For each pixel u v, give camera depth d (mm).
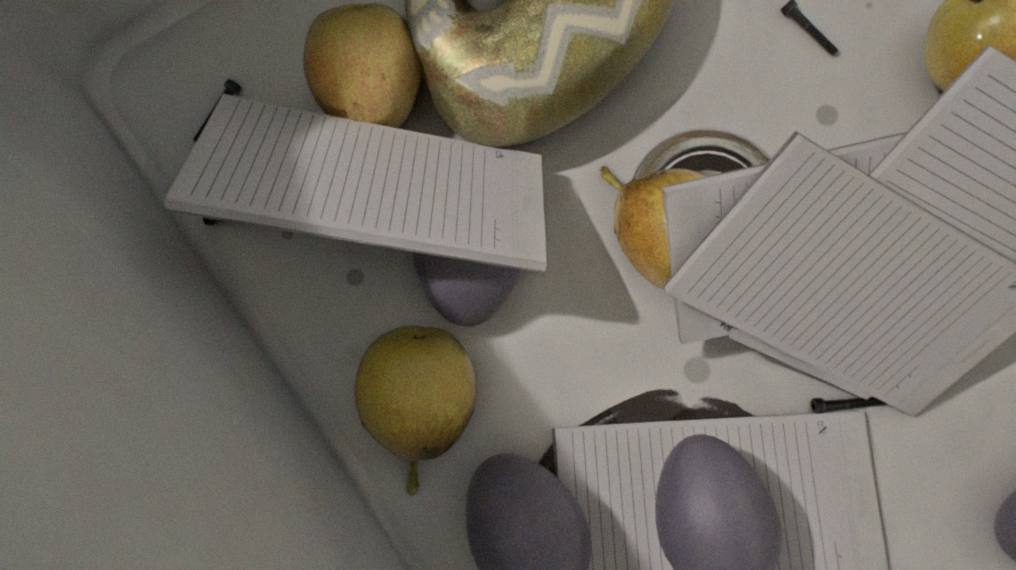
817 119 488
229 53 484
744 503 401
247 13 488
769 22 495
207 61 483
